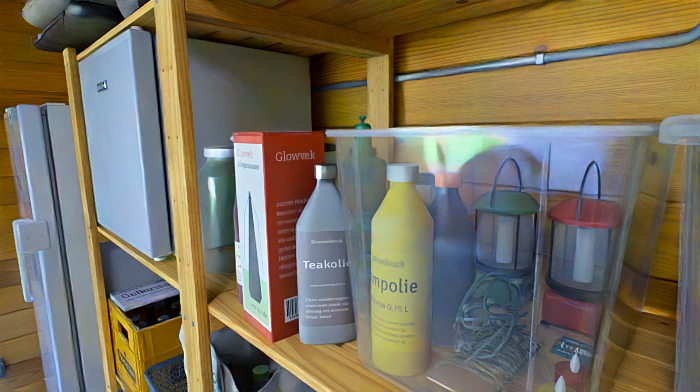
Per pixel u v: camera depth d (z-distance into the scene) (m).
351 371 0.443
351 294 0.492
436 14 0.695
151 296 1.180
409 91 0.890
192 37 0.833
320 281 0.481
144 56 0.736
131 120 0.764
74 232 1.175
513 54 0.714
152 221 0.778
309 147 0.503
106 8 0.778
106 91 0.869
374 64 0.898
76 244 1.182
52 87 1.743
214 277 0.738
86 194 1.124
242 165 0.515
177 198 0.603
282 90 0.965
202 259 0.603
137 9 0.722
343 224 0.475
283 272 0.500
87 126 1.051
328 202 0.476
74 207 1.168
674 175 0.571
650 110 0.582
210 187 0.858
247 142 0.494
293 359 0.468
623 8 0.590
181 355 1.083
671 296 0.591
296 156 0.492
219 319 0.596
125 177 0.845
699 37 0.525
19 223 1.082
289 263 0.505
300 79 1.001
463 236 0.459
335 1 0.615
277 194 0.481
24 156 1.079
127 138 0.798
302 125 1.021
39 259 1.130
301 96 1.009
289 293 0.510
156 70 0.769
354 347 0.494
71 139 1.145
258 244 0.503
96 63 0.901
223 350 0.915
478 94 0.772
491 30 0.738
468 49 0.776
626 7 0.587
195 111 0.816
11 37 1.629
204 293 0.612
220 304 0.621
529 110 0.706
